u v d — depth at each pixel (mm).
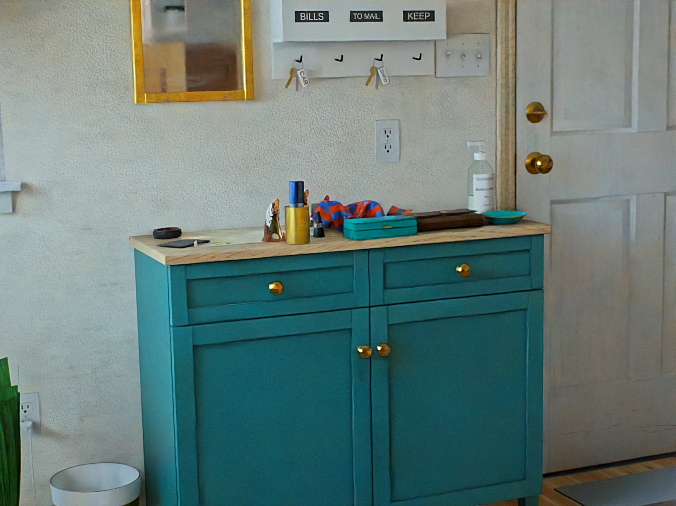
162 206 2974
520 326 3018
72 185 2883
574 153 3409
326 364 2828
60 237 2889
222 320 2706
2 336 2869
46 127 2841
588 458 3573
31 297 2882
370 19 3024
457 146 3263
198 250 2690
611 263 3511
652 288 3577
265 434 2793
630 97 3465
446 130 3244
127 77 2898
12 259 2853
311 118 3092
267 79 3032
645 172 3510
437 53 3196
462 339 2959
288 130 3072
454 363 2960
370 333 2854
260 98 3032
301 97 3073
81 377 2956
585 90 3397
